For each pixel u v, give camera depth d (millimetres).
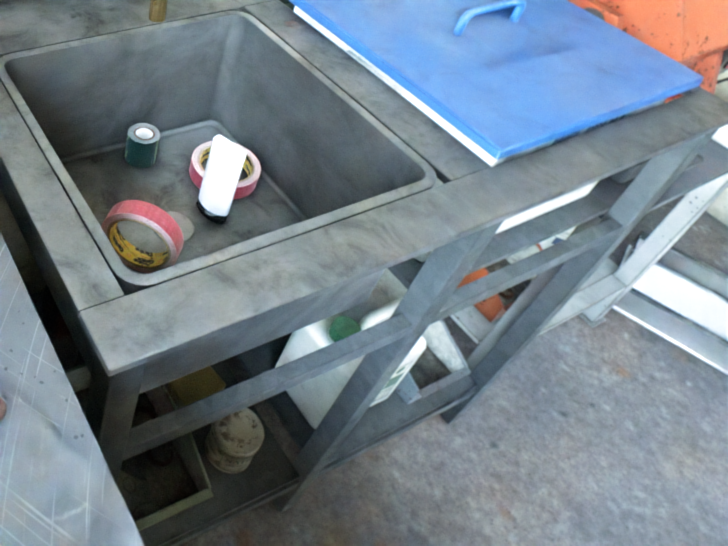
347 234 631
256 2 978
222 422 1124
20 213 877
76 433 455
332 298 773
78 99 936
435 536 1207
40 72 877
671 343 1542
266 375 757
